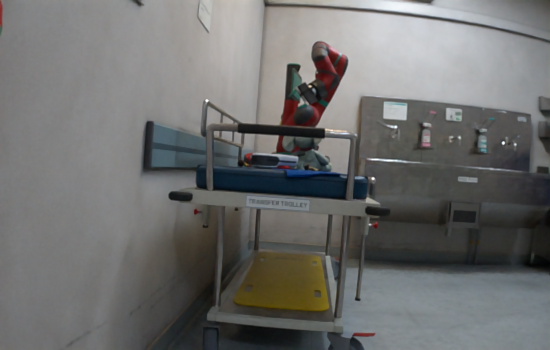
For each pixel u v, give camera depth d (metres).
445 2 3.610
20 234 0.683
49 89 0.749
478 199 3.123
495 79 3.601
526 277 3.098
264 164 1.534
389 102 3.611
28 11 0.620
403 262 3.675
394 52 3.669
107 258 1.073
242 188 1.327
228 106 2.539
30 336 0.690
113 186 1.094
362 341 1.851
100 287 1.031
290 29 3.733
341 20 3.695
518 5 3.542
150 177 1.367
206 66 1.951
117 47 1.031
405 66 3.666
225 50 2.317
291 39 3.736
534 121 3.582
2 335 0.585
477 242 3.623
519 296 2.551
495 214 3.223
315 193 1.310
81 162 0.913
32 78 0.683
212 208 2.316
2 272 0.617
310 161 1.964
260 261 2.529
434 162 3.600
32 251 0.724
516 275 3.184
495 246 3.656
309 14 3.715
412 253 3.718
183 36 1.564
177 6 1.450
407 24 3.649
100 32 0.926
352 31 3.691
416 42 3.649
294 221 3.791
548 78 3.549
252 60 3.303
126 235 1.197
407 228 3.717
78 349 0.894
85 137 0.922
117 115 1.083
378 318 2.178
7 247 0.638
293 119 2.286
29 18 0.630
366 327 2.037
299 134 1.224
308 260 2.647
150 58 1.268
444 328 2.016
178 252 1.730
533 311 2.196
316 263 2.600
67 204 0.860
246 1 2.802
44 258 0.768
